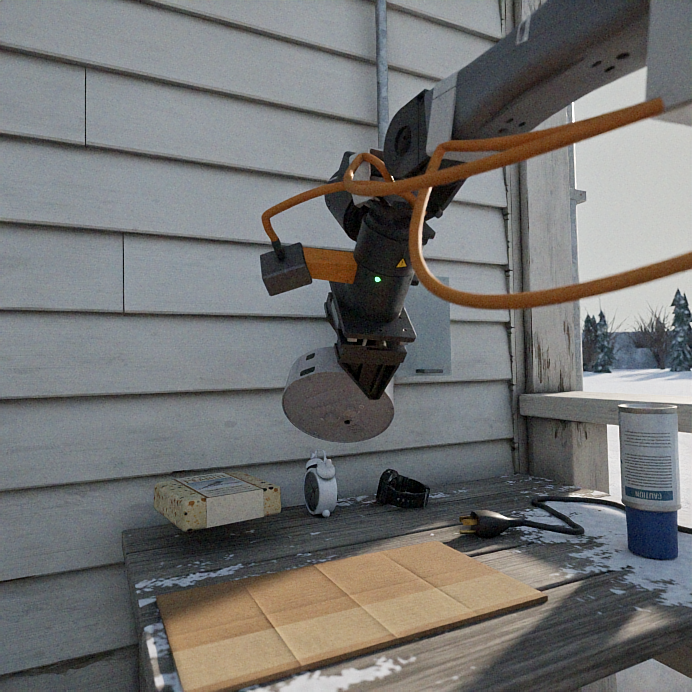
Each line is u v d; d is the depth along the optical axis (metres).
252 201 0.756
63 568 0.629
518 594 0.437
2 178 0.622
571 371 0.987
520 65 0.321
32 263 0.634
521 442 0.952
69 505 0.641
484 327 0.942
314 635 0.377
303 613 0.410
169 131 0.707
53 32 0.651
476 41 0.961
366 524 0.650
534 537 0.589
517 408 0.951
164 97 0.711
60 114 0.651
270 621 0.398
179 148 0.710
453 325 0.912
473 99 0.356
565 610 0.417
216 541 0.597
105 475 0.655
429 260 0.897
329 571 0.493
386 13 0.832
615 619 0.401
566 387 0.979
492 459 0.929
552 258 0.977
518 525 0.599
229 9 0.750
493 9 0.972
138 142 0.687
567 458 0.871
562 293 0.228
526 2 0.975
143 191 0.691
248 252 0.756
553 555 0.535
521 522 0.599
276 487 0.586
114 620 0.654
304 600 0.433
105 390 0.657
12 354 0.619
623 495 0.541
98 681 0.646
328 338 0.801
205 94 0.739
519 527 0.626
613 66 0.308
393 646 0.368
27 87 0.639
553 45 0.300
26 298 0.626
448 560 0.515
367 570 0.493
